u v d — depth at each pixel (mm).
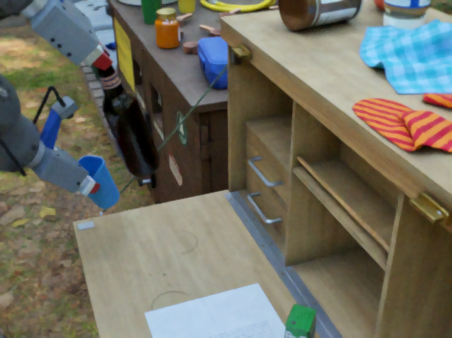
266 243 1128
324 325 939
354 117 705
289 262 1067
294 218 1017
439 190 570
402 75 804
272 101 1218
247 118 1216
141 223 1195
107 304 990
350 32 1003
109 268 1072
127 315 967
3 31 4771
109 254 1108
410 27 997
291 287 1021
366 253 1103
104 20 3367
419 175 596
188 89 1434
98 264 1083
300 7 972
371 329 934
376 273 1053
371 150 679
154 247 1125
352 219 829
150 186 2275
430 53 863
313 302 988
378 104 732
